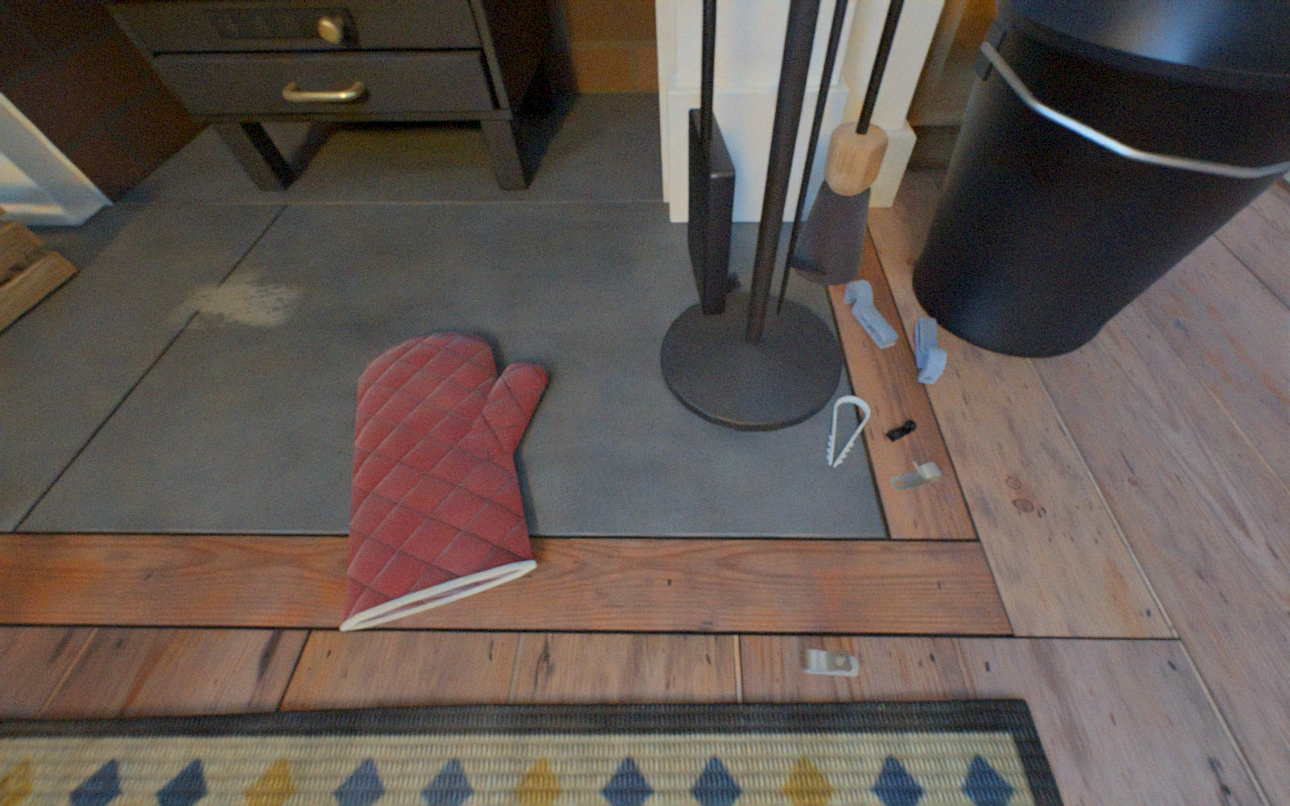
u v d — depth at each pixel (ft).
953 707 1.083
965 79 2.265
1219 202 1.171
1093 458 1.465
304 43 1.861
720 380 1.588
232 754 1.053
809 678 1.138
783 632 1.213
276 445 1.534
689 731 1.065
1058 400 1.591
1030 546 1.313
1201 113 1.013
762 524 1.359
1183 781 1.019
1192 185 1.129
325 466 1.488
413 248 2.112
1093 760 1.042
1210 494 1.392
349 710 1.098
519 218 2.231
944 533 1.338
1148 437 1.505
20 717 1.116
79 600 1.267
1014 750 1.036
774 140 1.103
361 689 1.139
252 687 1.144
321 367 1.721
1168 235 1.251
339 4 1.764
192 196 2.379
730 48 1.691
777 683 1.133
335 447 1.527
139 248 2.141
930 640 1.181
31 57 2.049
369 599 1.194
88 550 1.345
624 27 2.716
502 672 1.155
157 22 1.814
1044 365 1.678
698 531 1.350
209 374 1.710
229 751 1.056
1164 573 1.265
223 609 1.249
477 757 1.043
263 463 1.497
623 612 1.230
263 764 1.042
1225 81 0.949
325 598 1.261
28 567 1.320
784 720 1.074
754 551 1.316
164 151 2.570
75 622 1.236
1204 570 1.269
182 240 2.171
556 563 1.306
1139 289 1.451
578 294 1.924
